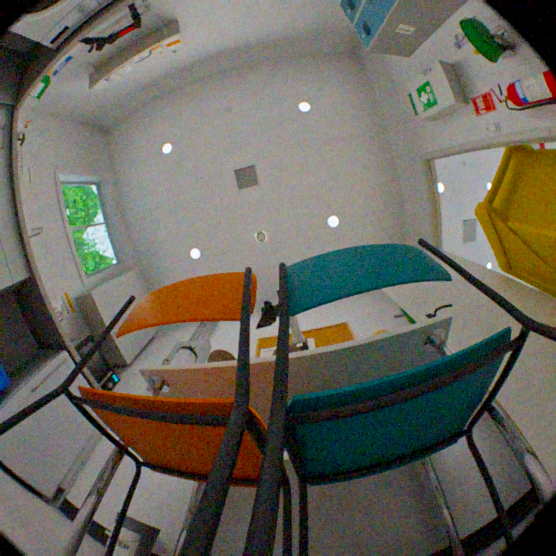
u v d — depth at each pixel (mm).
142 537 285
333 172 1989
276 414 184
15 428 363
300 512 248
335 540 329
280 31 1037
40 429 506
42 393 618
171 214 2297
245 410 196
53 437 560
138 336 1941
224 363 588
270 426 169
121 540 229
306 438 259
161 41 761
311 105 1718
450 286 966
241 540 389
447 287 971
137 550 226
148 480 661
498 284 742
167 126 1893
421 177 1496
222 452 137
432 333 481
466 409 231
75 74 708
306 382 575
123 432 324
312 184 2062
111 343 1614
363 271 401
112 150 2000
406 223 2055
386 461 288
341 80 1537
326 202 2118
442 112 796
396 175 1898
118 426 316
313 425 243
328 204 2124
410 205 1860
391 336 498
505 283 711
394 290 1181
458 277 1009
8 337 732
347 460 282
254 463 304
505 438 139
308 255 2351
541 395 180
